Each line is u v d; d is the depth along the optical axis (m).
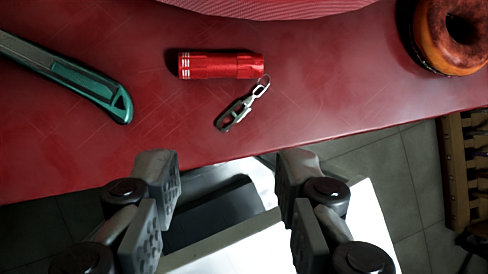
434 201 1.235
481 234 1.080
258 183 0.988
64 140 0.243
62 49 0.239
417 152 1.213
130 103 0.237
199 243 0.338
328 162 1.168
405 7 0.271
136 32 0.245
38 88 0.238
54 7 0.236
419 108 0.277
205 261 0.295
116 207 0.074
